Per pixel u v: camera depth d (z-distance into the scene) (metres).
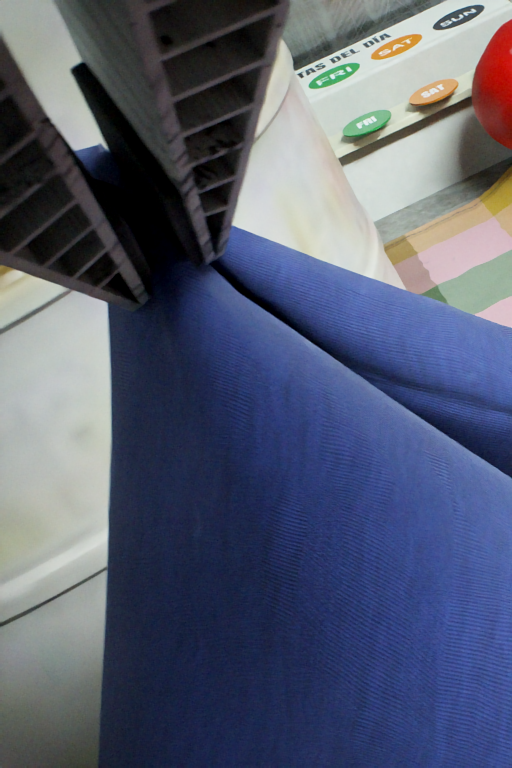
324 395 0.178
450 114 0.629
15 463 0.294
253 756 0.183
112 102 0.154
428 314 0.209
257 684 0.180
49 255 0.142
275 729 0.181
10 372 0.287
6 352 0.285
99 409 0.299
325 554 0.174
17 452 0.293
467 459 0.196
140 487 0.189
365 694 0.176
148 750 0.192
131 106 0.141
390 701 0.176
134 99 0.134
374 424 0.182
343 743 0.178
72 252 0.151
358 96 0.628
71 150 0.153
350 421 0.179
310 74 0.654
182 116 0.133
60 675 0.316
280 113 0.345
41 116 0.109
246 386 0.172
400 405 0.198
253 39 0.127
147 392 0.184
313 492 0.174
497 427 0.212
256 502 0.174
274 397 0.174
